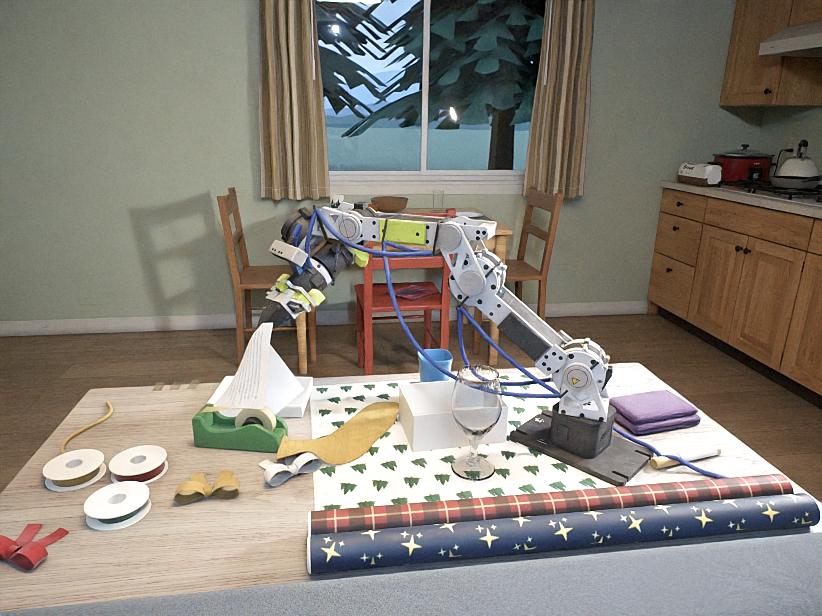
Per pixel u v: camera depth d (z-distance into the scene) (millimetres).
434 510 768
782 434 2473
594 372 919
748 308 3018
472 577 619
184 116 3216
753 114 3684
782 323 2791
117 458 912
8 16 2955
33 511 819
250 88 3220
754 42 3307
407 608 579
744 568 637
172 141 3247
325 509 831
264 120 3223
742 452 991
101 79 3102
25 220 3266
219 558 737
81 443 990
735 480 838
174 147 3259
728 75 3524
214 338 3457
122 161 3243
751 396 2814
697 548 668
